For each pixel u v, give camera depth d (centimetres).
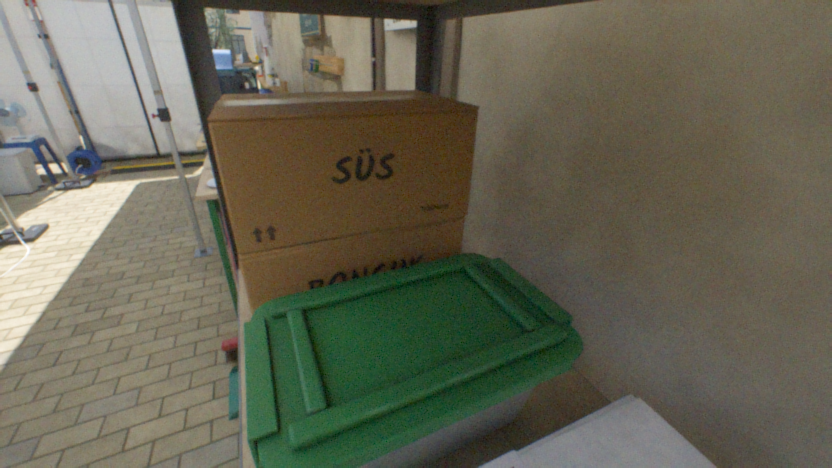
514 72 55.8
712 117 32.4
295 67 274.4
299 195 37.8
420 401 25.9
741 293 32.7
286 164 35.9
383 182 41.1
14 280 218.1
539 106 52.0
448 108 40.4
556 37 47.2
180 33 44.8
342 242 42.4
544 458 28.8
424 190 43.9
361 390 26.6
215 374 158.5
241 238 37.3
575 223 49.1
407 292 37.7
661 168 37.4
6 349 169.0
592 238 47.0
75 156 372.8
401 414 24.9
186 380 155.2
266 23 443.1
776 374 31.4
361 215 41.9
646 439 30.5
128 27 376.3
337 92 52.1
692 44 33.1
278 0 50.0
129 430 135.1
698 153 34.0
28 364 161.4
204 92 51.1
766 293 31.1
